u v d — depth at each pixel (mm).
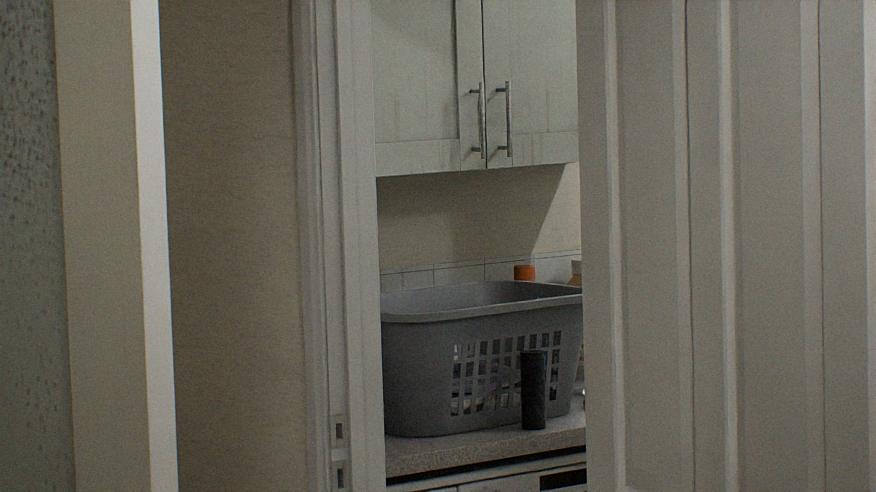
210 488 4705
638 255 3374
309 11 4222
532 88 4977
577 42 3519
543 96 4997
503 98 4921
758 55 3000
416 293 4988
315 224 4264
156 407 2068
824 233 2863
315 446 4318
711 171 3136
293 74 4304
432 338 4590
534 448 4638
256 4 4395
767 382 3033
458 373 4901
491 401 4722
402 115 4775
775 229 2987
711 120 3127
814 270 2908
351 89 4263
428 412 4633
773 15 2956
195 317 4698
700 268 3185
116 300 2074
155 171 2055
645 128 3326
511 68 4939
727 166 3105
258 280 4474
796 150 2923
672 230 3265
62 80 2095
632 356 3415
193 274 4691
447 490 4564
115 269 2070
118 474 2094
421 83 4799
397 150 4763
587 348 3556
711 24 3109
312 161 4254
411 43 4778
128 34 2029
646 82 3313
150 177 2051
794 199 2936
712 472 3190
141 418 2066
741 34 3039
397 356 4607
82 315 2107
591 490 3576
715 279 3145
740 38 3043
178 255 4738
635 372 3409
